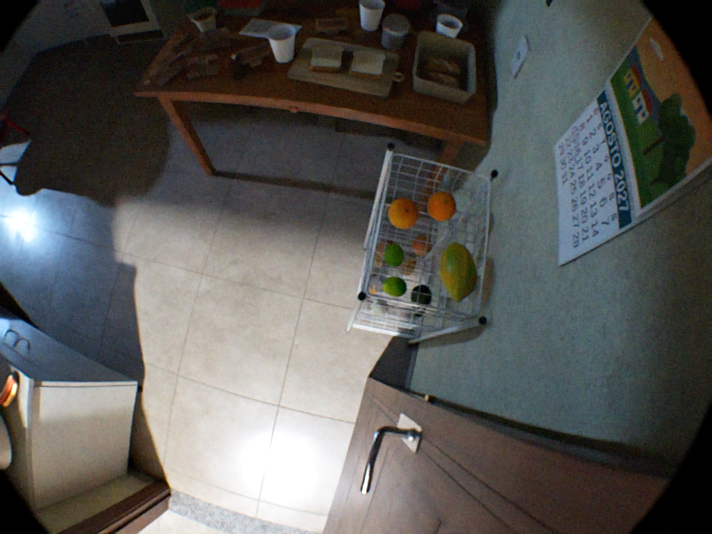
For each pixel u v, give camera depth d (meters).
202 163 1.658
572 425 0.373
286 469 1.427
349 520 0.812
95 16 1.795
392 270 1.546
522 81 0.777
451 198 0.884
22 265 1.643
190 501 1.356
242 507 1.364
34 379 0.736
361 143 1.846
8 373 0.681
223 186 1.774
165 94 1.049
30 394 0.686
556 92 0.582
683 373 0.201
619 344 0.328
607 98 0.389
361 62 1.018
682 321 0.222
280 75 1.049
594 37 0.406
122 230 1.708
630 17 0.285
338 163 1.812
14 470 0.591
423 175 1.804
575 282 0.468
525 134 0.748
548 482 0.169
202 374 1.533
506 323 0.702
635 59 0.289
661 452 0.191
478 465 0.280
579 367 0.404
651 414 0.231
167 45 1.110
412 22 1.140
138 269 1.654
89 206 1.746
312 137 1.853
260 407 1.502
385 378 1.546
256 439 1.462
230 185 1.775
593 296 0.411
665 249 0.269
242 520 1.343
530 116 0.721
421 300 1.139
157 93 1.045
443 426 0.415
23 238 1.691
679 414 0.187
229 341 1.576
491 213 0.936
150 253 1.677
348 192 1.771
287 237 1.707
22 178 1.812
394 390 0.826
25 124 1.956
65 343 1.535
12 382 0.645
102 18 1.693
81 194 1.767
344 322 1.609
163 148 1.839
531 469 0.195
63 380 0.892
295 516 1.361
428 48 1.090
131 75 2.017
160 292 1.627
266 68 1.058
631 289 0.326
